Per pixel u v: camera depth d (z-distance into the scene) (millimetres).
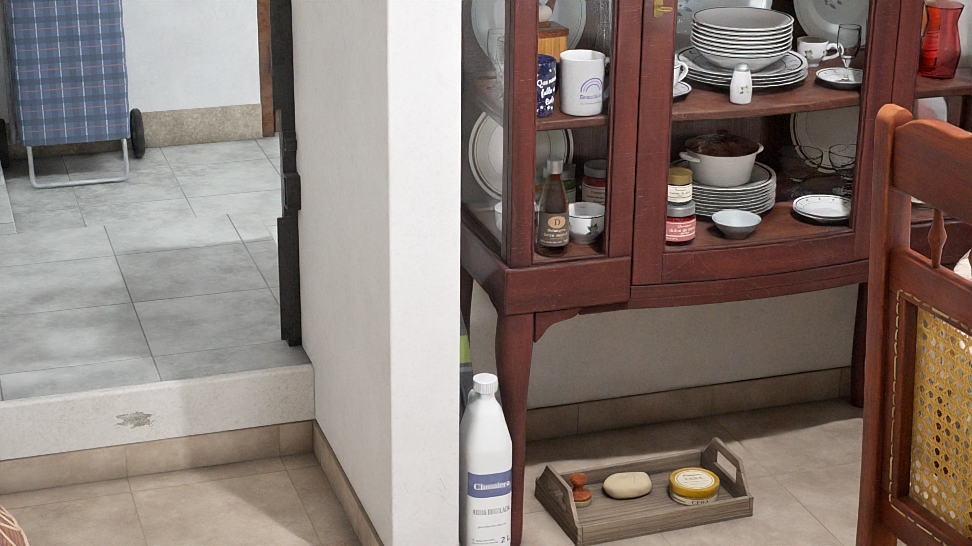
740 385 3705
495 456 2975
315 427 3488
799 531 3253
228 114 5485
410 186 2771
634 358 3608
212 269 3974
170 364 3485
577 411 3599
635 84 2942
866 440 2138
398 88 2707
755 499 3367
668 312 3595
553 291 3020
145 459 3422
